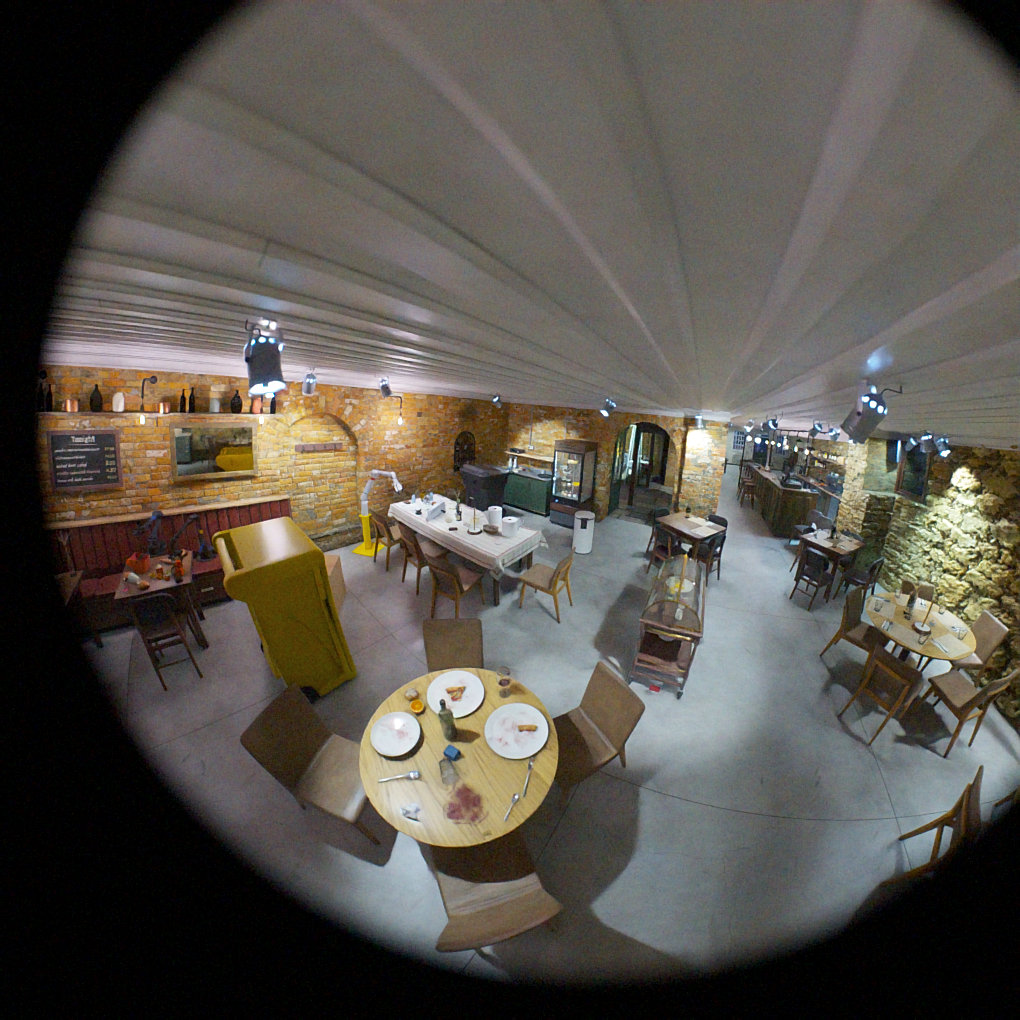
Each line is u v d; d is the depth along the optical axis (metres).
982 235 0.135
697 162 0.221
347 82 0.100
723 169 0.222
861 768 0.796
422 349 1.307
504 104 0.150
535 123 0.173
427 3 0.054
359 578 2.724
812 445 9.211
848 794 0.658
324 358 1.662
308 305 0.581
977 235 0.140
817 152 0.163
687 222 0.327
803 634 2.441
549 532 5.237
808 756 1.050
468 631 1.641
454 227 0.362
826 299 0.402
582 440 6.109
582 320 0.813
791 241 0.309
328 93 0.102
